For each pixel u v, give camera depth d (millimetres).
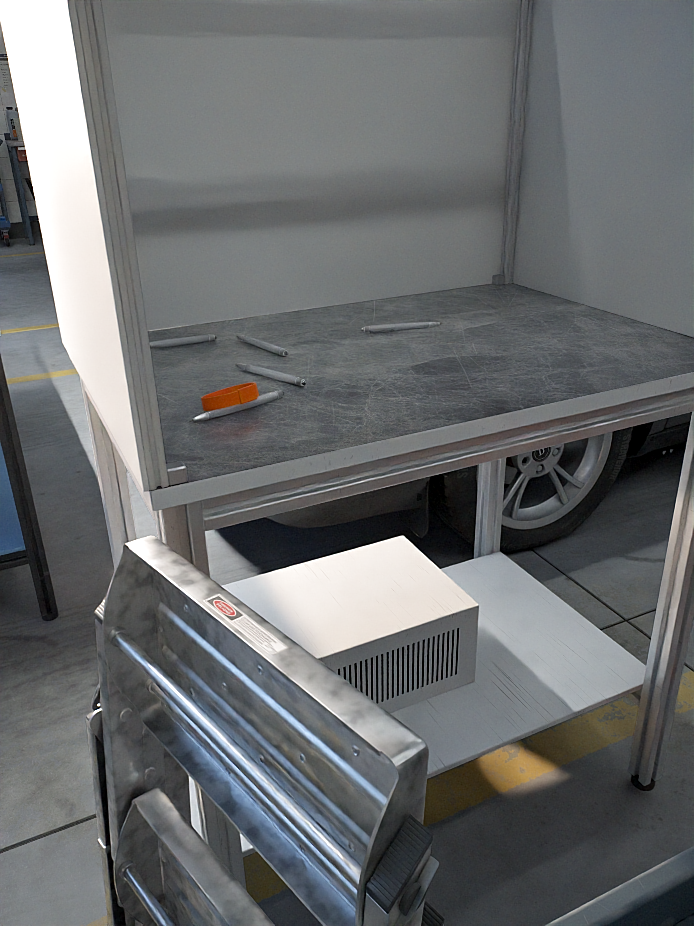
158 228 1259
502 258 1571
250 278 1359
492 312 1380
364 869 513
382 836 514
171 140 1218
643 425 2332
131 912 931
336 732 602
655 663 1368
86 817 1450
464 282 1559
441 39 1348
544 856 1355
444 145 1426
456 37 1359
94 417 1276
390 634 1278
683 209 1180
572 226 1401
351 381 1060
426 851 513
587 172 1341
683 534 1256
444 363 1123
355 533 2368
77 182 738
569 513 2268
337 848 557
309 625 1303
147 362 723
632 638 1887
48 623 1991
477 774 1520
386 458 901
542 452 2162
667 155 1186
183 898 901
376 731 529
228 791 761
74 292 954
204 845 815
